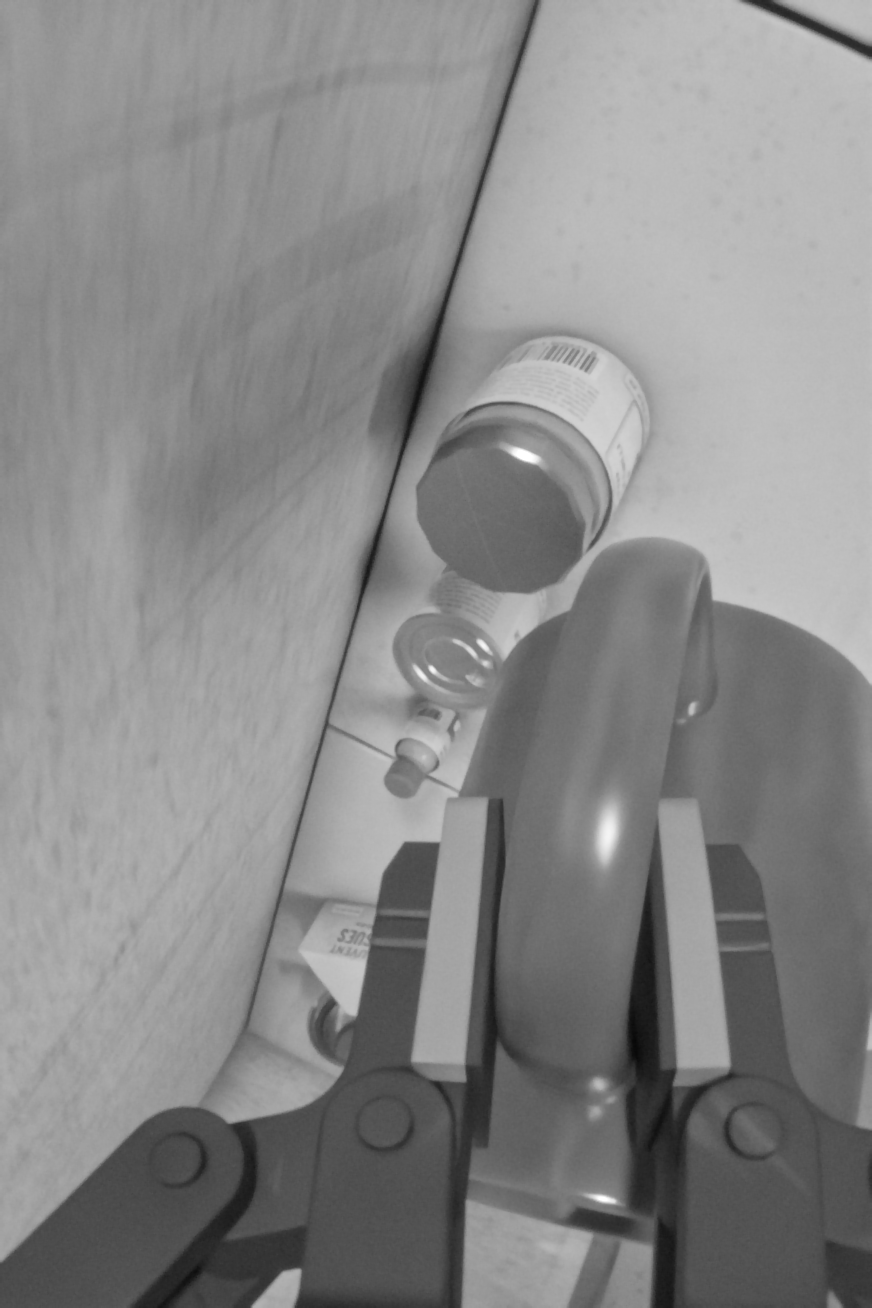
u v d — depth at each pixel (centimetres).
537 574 35.2
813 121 28.8
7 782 23.2
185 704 34.8
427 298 38.6
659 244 34.9
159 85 14.7
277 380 27.9
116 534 22.9
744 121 30.0
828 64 27.1
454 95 28.4
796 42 27.1
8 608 19.5
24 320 15.1
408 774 55.3
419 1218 6.7
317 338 29.2
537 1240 113.6
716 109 30.1
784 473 39.4
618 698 9.0
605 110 31.9
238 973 88.5
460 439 33.4
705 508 42.4
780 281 33.7
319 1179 7.1
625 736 8.8
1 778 22.8
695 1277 6.0
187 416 23.4
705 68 29.2
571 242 36.4
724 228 33.3
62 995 36.1
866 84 27.0
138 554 24.7
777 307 34.5
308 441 33.6
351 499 43.7
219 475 27.4
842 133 28.7
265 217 21.5
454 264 39.7
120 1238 6.7
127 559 24.2
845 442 37.1
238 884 64.7
